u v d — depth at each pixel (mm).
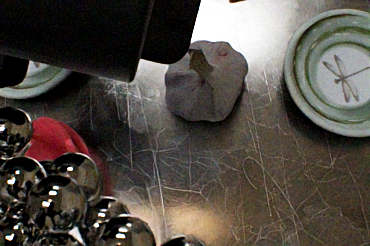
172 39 178
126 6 88
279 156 320
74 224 91
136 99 341
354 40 329
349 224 303
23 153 336
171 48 179
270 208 310
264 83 336
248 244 305
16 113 116
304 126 324
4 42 100
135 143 331
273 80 336
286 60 315
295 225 306
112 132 335
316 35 329
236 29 350
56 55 101
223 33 350
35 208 88
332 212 306
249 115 330
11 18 92
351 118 312
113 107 340
